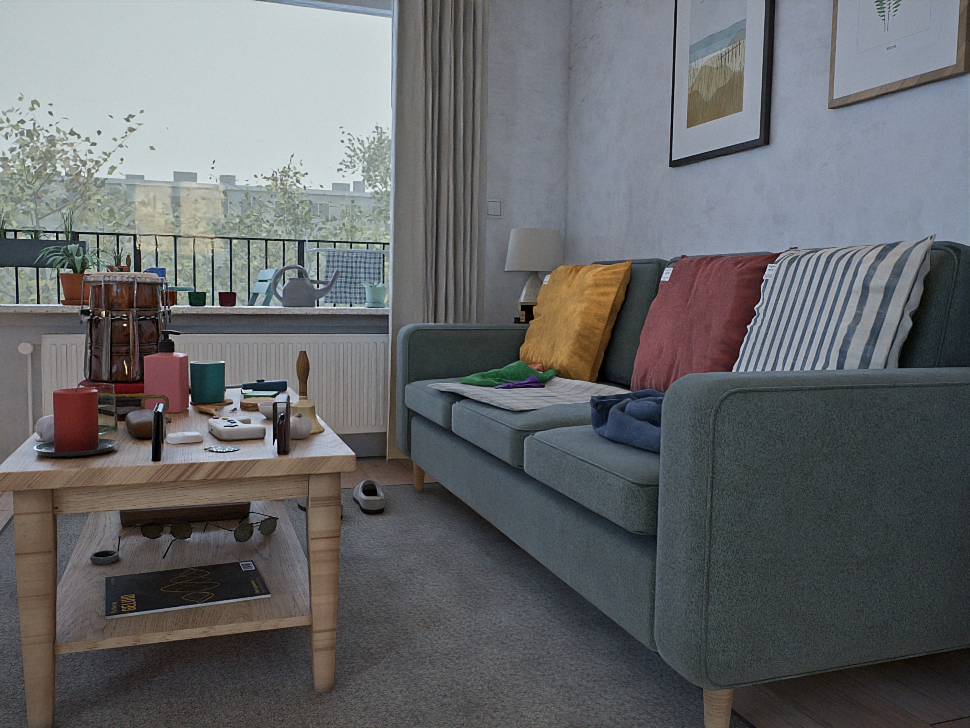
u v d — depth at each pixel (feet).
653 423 4.936
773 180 7.779
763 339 5.636
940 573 4.327
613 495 4.571
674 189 9.365
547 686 4.931
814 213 7.275
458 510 8.824
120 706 4.615
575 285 8.674
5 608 5.972
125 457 4.474
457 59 10.474
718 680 3.948
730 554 3.873
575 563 5.261
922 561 4.279
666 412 4.115
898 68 6.302
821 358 4.994
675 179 9.344
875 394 4.110
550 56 11.819
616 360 8.474
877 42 6.490
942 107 6.029
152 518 6.474
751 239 8.093
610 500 4.604
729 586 3.884
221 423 5.154
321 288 10.857
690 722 4.544
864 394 4.088
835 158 7.031
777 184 7.727
